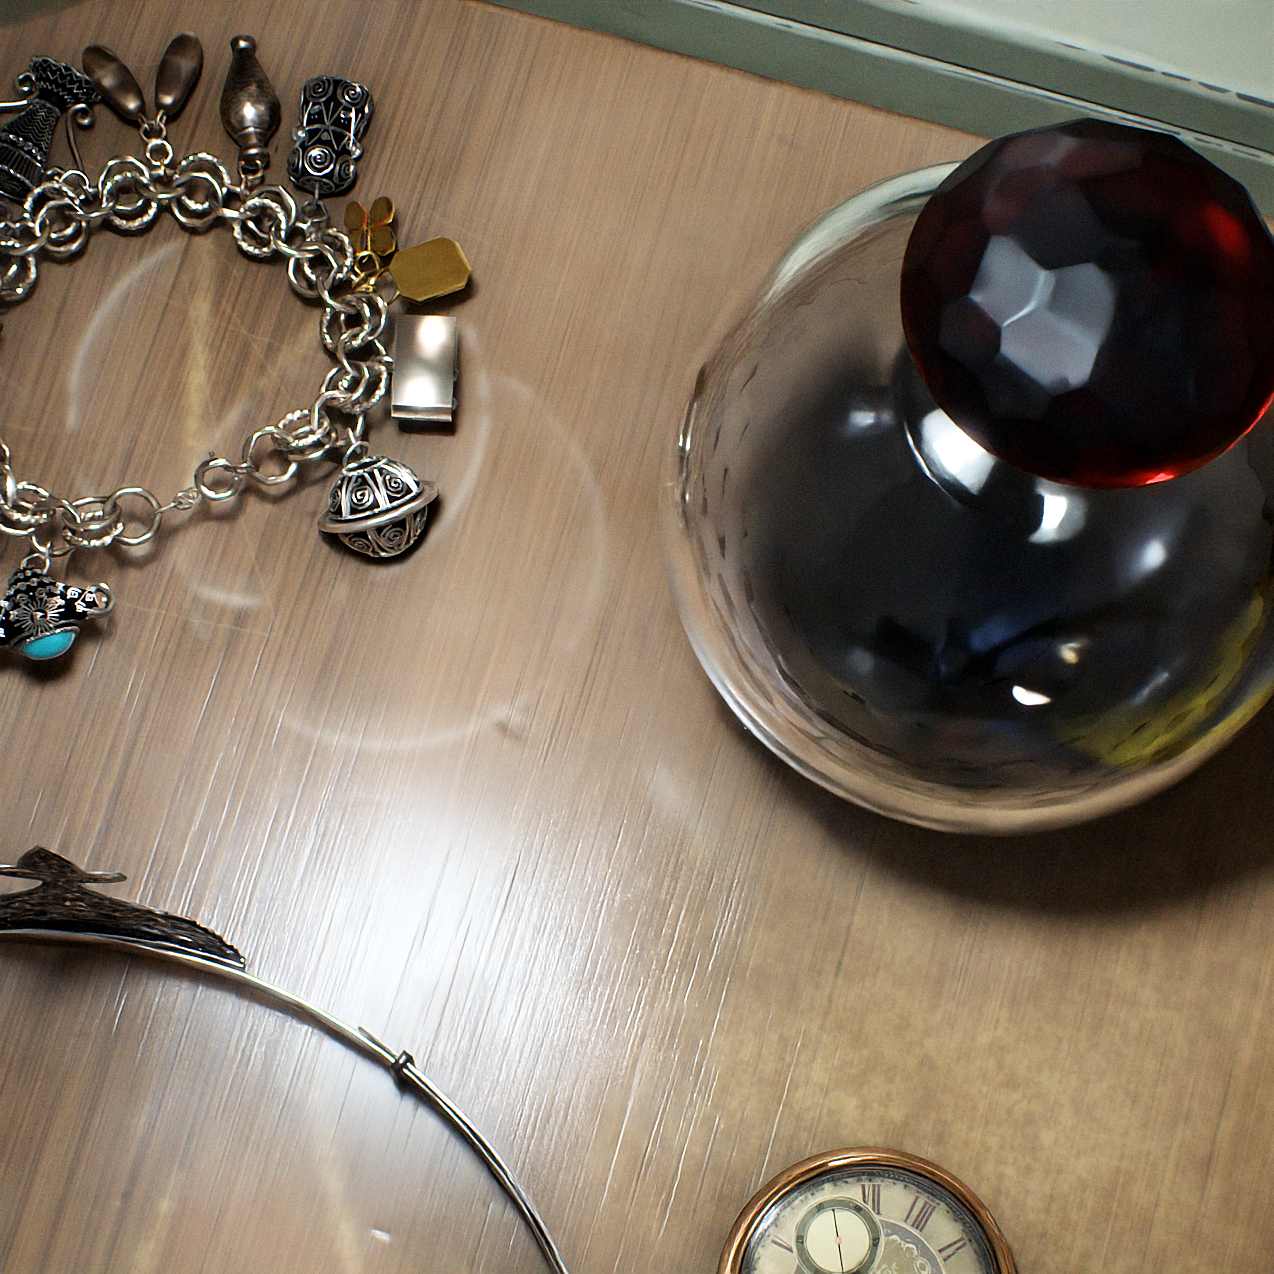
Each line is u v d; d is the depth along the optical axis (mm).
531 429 476
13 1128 443
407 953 453
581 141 490
